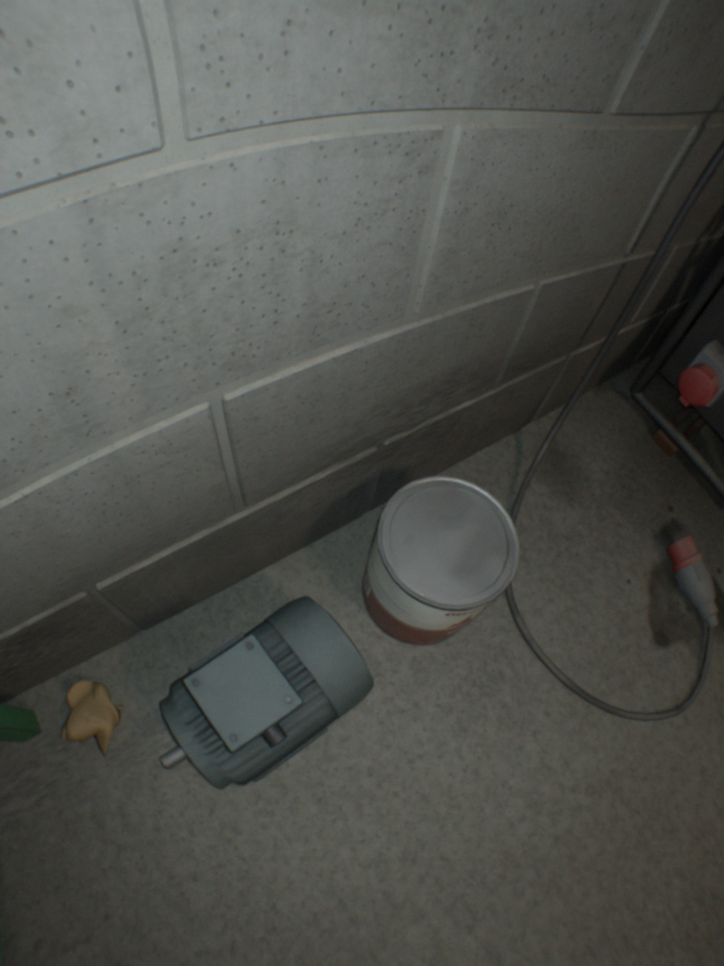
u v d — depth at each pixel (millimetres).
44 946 440
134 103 177
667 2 287
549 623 726
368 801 571
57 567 424
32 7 140
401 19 207
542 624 724
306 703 519
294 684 517
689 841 550
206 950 451
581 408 979
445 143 301
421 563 561
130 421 349
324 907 489
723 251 826
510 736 630
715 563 808
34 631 480
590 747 623
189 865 499
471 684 668
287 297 346
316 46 199
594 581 770
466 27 227
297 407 459
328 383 457
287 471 542
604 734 633
